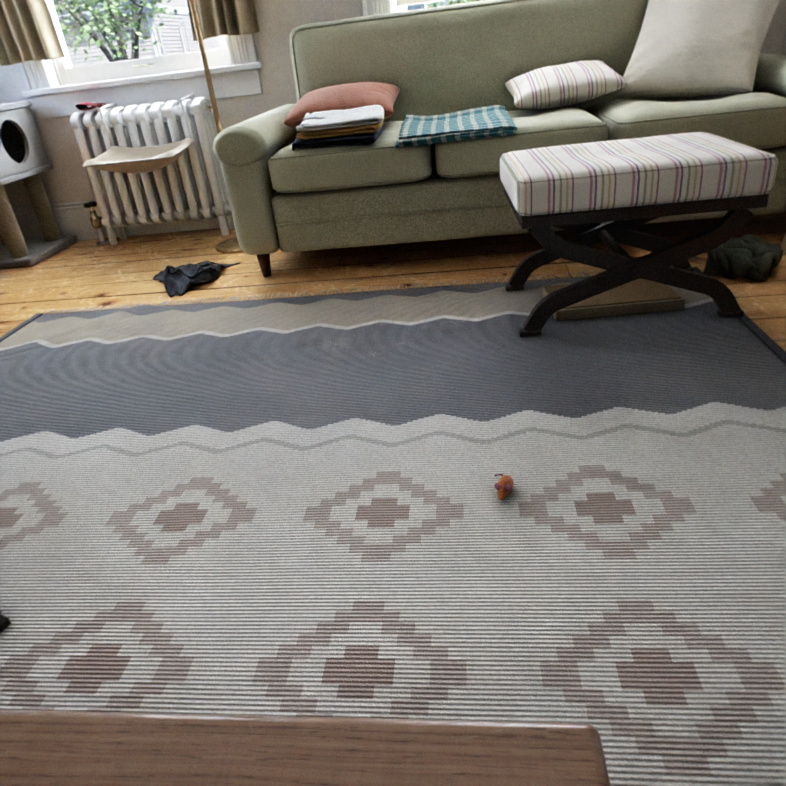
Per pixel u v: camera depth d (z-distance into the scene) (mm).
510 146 2031
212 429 1426
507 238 2502
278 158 2129
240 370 1684
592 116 2083
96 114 2919
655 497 1064
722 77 2091
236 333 1918
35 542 1138
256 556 1045
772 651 789
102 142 2958
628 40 2429
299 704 796
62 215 3261
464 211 2174
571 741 270
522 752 269
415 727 283
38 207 3109
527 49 2479
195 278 2449
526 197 1486
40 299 2465
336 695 801
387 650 853
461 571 964
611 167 1467
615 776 680
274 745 283
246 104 2933
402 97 2599
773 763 674
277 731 289
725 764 679
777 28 2594
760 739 698
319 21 2742
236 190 2200
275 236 2287
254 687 825
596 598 892
